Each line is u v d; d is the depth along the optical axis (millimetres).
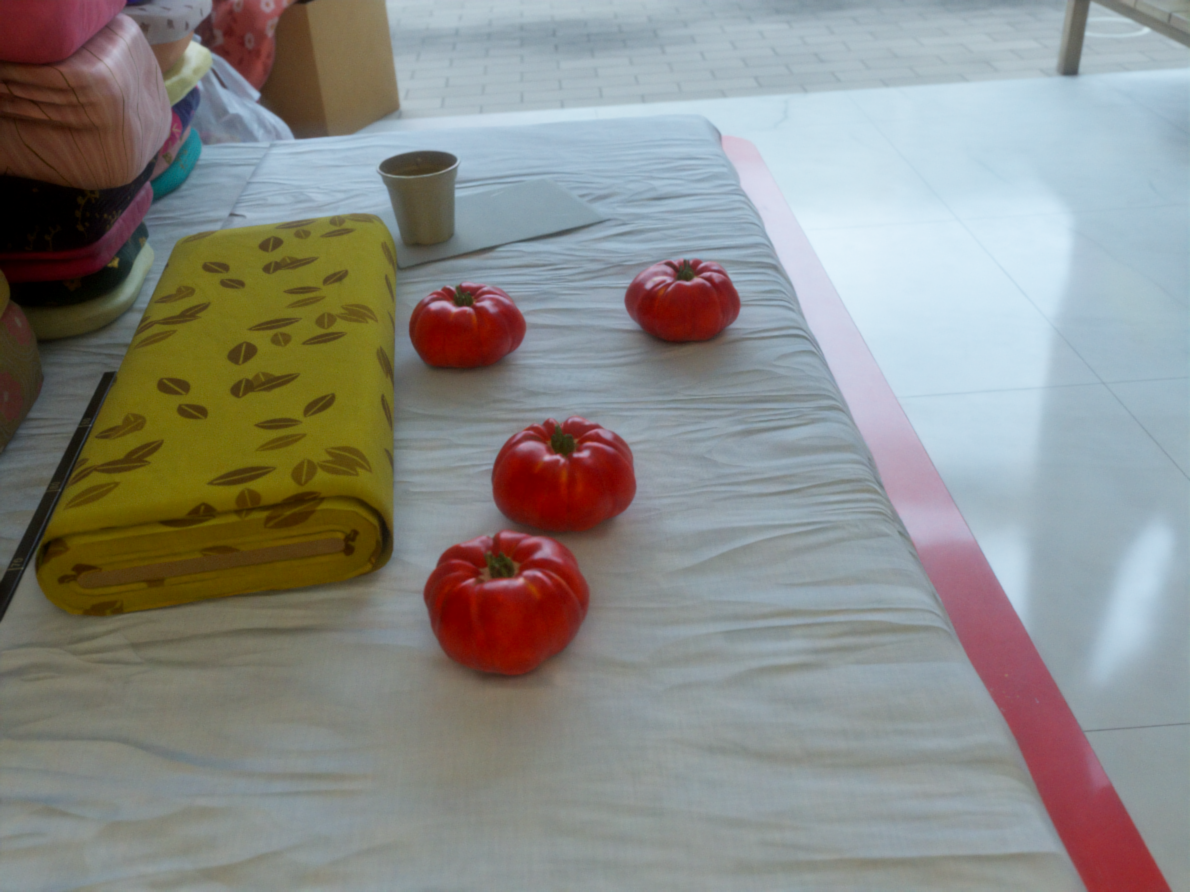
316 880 583
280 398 869
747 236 1273
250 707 693
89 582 751
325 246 1122
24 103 1022
